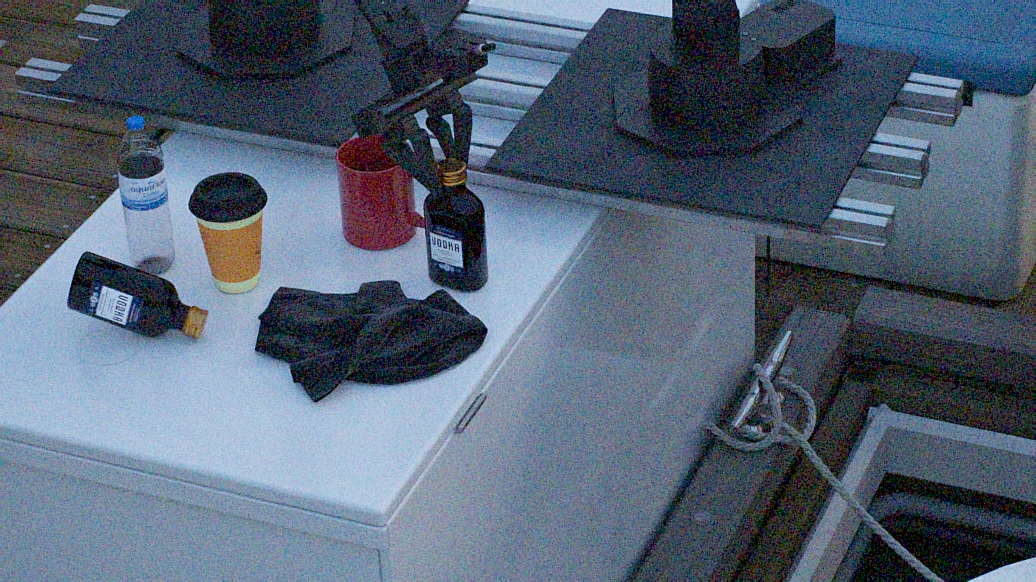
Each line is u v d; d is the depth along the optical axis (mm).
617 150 3031
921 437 3734
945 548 3994
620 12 3293
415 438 2691
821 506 3604
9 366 2821
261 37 3210
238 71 3196
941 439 3722
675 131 3042
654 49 3046
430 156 2814
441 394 2749
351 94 3158
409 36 2795
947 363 3748
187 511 2718
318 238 2996
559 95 3136
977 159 3782
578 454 3106
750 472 3490
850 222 2909
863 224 2904
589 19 3380
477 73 3199
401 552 2663
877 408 3759
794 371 3666
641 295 3214
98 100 3179
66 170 4313
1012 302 3903
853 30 3778
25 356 2835
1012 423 3700
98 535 2788
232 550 2722
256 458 2675
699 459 3564
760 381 3557
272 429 2713
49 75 3238
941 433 3721
